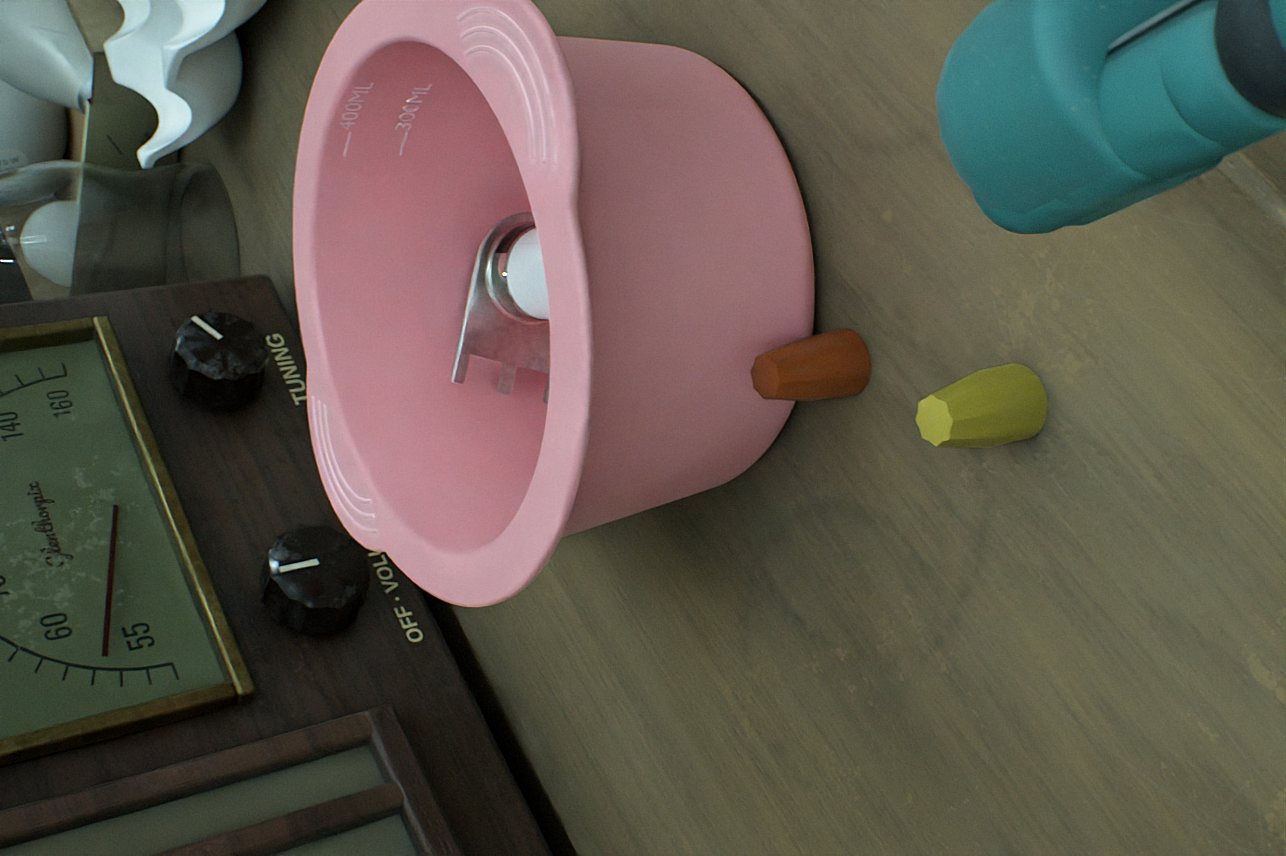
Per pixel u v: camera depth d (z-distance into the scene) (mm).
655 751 363
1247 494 218
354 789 383
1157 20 117
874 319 278
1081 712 251
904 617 284
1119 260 231
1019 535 257
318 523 438
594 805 391
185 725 378
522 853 391
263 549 424
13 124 676
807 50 282
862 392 284
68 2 560
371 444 324
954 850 281
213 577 411
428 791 384
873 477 285
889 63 265
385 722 393
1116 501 238
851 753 302
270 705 392
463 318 346
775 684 320
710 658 338
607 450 264
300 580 400
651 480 281
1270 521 215
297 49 476
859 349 280
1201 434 223
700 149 272
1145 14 125
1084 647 248
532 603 402
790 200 282
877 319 277
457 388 340
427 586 300
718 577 331
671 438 274
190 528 411
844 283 283
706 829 350
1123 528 238
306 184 321
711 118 278
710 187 270
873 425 283
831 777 309
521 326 339
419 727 405
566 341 243
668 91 277
